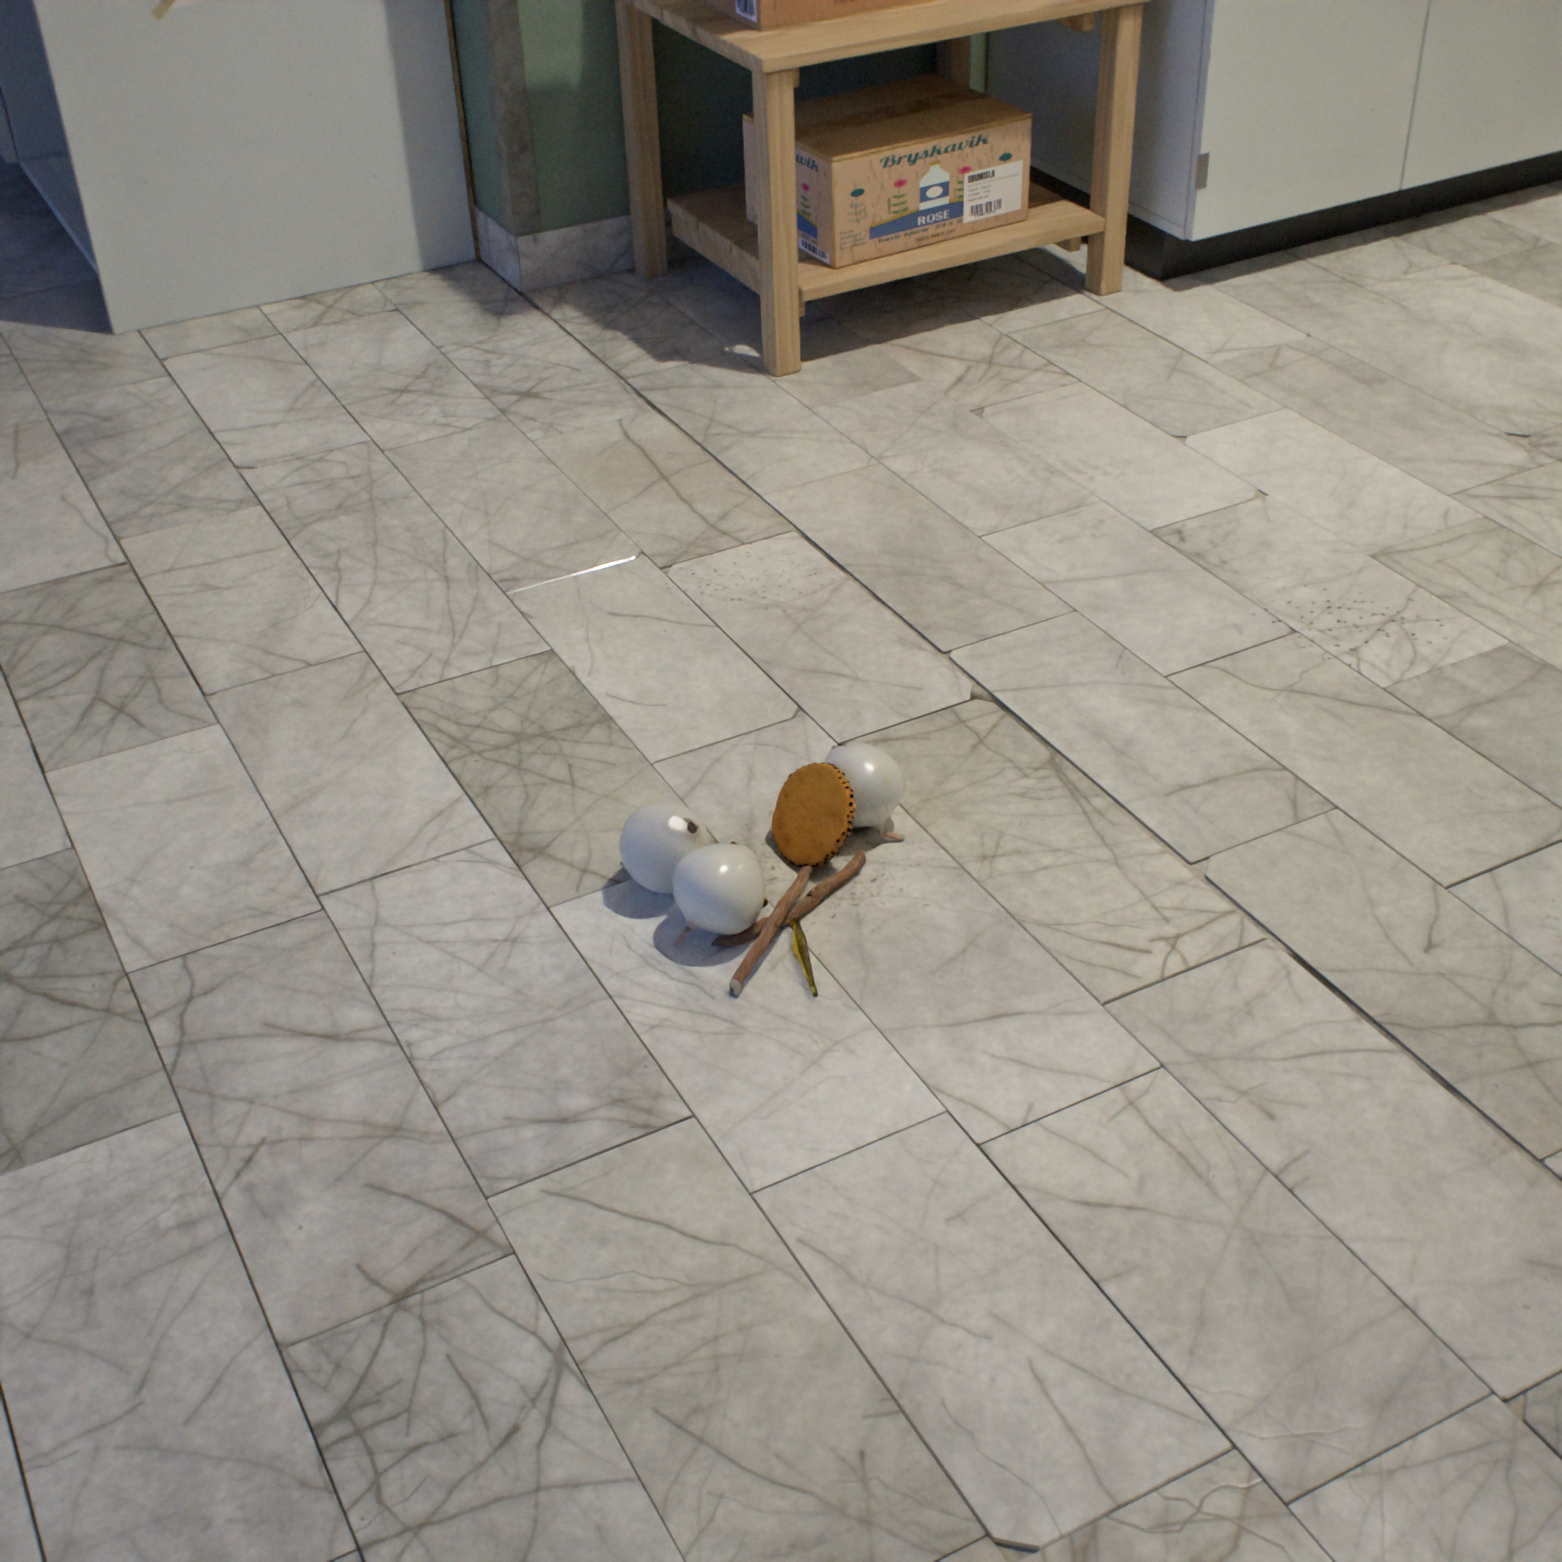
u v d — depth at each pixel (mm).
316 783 1988
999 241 2816
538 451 2586
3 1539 1302
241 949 1781
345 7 2863
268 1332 1431
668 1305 1440
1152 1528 1282
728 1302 1440
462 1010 1706
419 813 1941
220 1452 1350
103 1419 1375
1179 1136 1561
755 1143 1568
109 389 2784
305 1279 1470
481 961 1757
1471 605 2201
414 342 2890
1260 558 2301
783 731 2040
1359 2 2818
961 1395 1369
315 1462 1342
